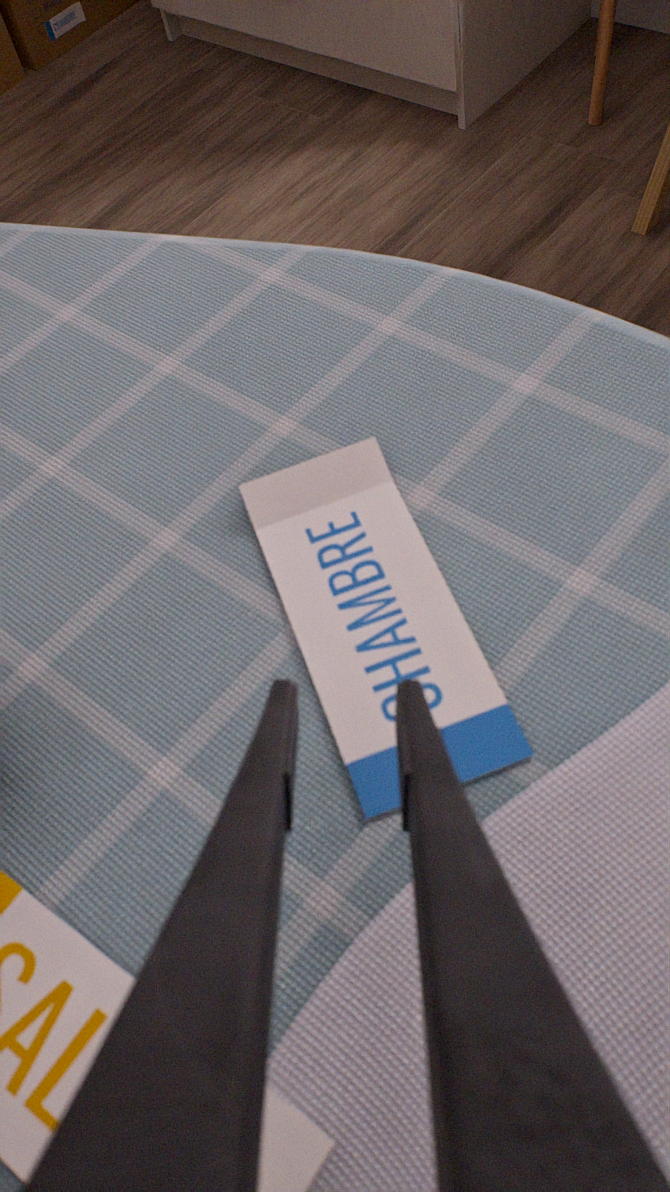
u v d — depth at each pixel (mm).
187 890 144
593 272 1571
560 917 203
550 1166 105
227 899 142
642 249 1583
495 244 1646
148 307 335
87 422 308
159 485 288
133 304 337
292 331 316
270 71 2066
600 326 296
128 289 342
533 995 126
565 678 233
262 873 147
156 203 1866
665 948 197
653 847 208
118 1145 108
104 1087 115
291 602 257
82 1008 207
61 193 1935
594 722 226
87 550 279
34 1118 197
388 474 275
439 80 1776
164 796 233
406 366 300
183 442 297
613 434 272
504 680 236
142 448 298
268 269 336
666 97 1798
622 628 238
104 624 264
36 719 250
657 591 243
